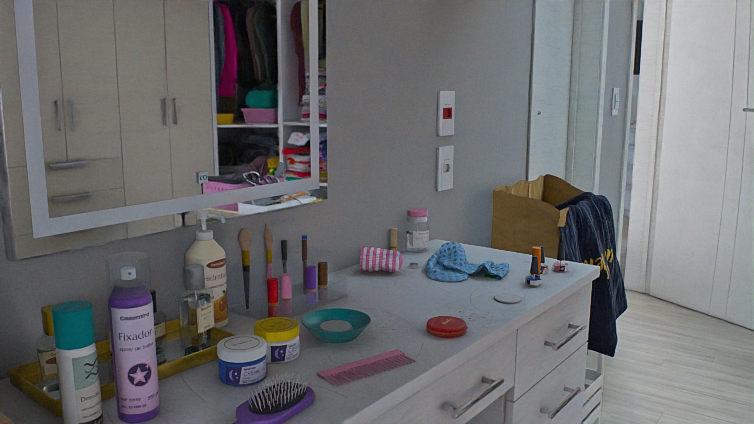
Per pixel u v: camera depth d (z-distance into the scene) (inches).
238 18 46.09
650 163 145.92
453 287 54.49
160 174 42.61
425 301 50.92
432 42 67.68
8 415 32.58
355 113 59.30
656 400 98.78
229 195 47.36
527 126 87.79
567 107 109.61
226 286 45.28
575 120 109.94
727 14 126.00
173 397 34.88
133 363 31.42
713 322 131.86
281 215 53.46
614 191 120.23
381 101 62.10
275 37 49.06
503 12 78.93
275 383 34.13
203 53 44.12
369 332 44.45
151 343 31.98
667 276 144.03
